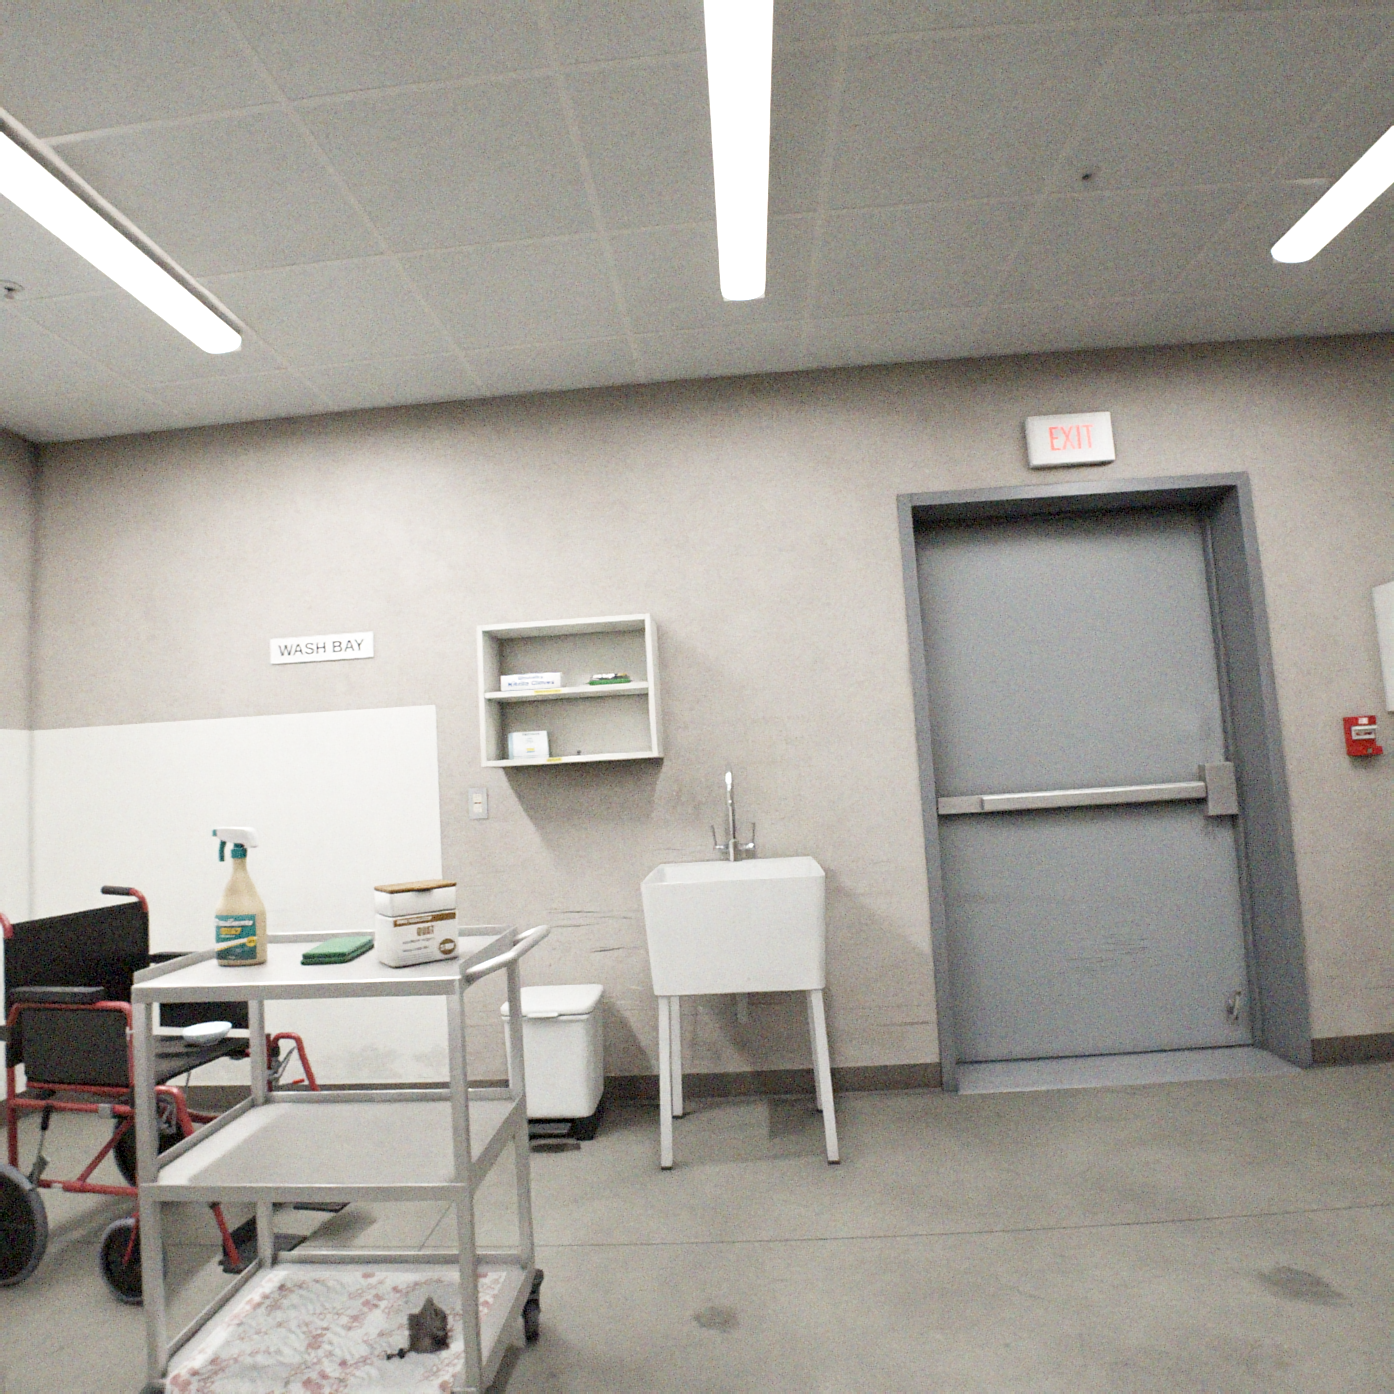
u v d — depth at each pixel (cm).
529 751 324.8
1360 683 320.0
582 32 178.8
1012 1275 198.3
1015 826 349.6
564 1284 206.6
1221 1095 291.8
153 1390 149.6
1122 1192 232.4
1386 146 215.0
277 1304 173.3
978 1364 168.6
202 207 224.6
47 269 244.5
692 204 238.5
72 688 352.9
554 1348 182.2
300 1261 189.7
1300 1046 308.9
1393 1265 186.6
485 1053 329.0
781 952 268.0
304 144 205.2
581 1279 208.5
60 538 359.3
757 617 337.0
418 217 236.3
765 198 231.1
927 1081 317.3
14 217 220.8
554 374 336.1
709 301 289.8
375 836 338.7
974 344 330.0
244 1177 154.8
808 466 341.0
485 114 200.3
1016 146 220.7
